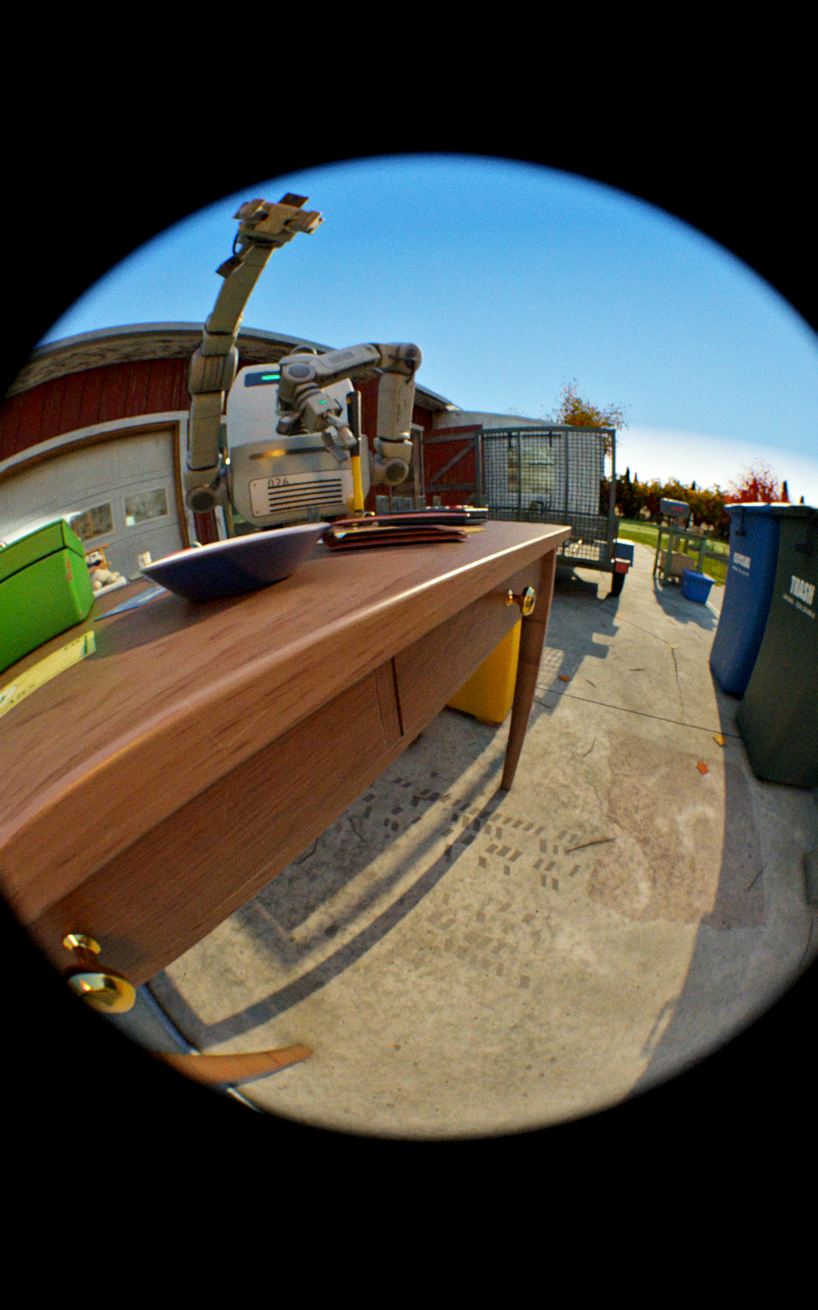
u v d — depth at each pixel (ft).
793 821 1.174
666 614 7.125
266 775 0.339
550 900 1.637
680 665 4.578
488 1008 0.890
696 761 2.562
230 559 0.308
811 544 1.188
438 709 0.788
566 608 7.516
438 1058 0.514
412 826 2.406
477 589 0.503
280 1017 0.666
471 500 16.286
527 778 2.838
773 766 1.713
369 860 2.077
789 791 1.532
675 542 11.644
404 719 0.631
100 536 4.641
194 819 0.242
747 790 1.904
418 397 13.120
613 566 6.409
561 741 3.277
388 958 1.292
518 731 2.318
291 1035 0.540
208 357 0.821
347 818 2.466
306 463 2.098
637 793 2.414
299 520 2.404
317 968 1.142
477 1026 0.758
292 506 2.207
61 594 0.318
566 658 5.088
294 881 1.811
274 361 6.650
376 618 0.293
